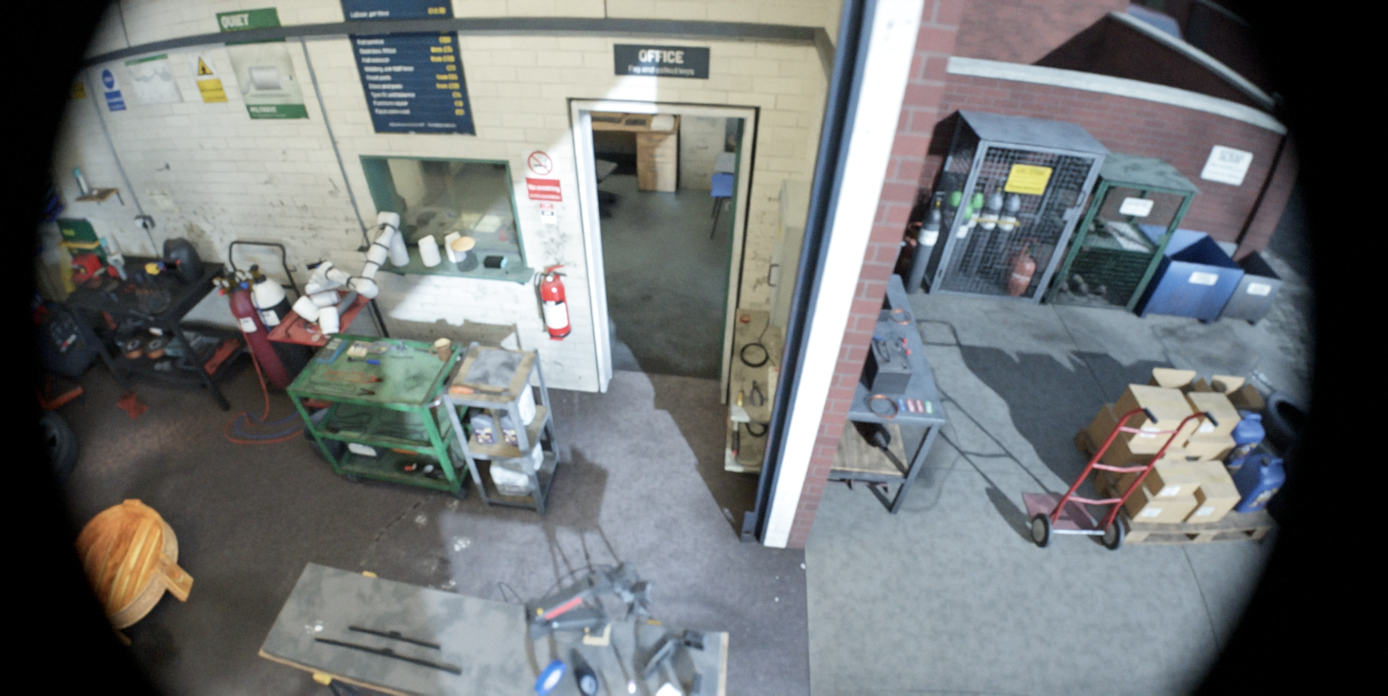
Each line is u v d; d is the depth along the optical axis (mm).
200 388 3864
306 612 1990
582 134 2804
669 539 3081
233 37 2555
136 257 3628
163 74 2758
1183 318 4633
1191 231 4648
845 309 1999
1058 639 2596
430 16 2470
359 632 1949
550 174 2914
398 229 3302
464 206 5997
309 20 2527
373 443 2955
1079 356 4245
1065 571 2883
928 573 2915
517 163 2902
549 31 2468
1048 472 3404
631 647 1957
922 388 2823
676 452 3537
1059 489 3302
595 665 1905
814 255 1936
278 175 3114
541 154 2849
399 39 2550
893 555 3003
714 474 3413
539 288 3274
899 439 3199
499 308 3554
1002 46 7389
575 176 2948
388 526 3094
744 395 2730
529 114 2727
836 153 1701
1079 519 3123
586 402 3853
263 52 2645
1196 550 2903
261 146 3002
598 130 6434
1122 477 3090
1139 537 2933
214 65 2706
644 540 3075
